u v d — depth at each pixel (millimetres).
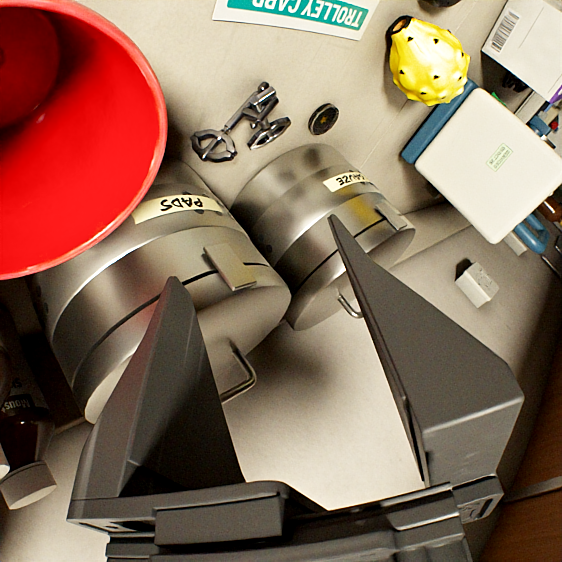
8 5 58
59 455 284
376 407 470
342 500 370
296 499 69
